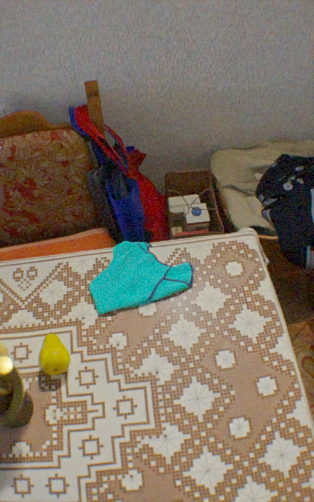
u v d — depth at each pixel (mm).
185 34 971
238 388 728
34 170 1050
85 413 707
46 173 1064
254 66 1079
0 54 930
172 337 798
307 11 927
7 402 645
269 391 720
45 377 751
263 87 1146
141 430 686
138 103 1146
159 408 711
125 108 1155
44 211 1173
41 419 699
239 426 683
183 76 1086
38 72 1002
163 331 808
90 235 1204
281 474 623
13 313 840
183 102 1164
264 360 759
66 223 1223
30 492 611
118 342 794
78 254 926
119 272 862
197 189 1268
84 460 651
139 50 997
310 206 1102
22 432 681
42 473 634
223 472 633
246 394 721
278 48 1030
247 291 858
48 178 1079
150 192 1190
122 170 1120
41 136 999
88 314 835
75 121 1017
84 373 755
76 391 733
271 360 760
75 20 892
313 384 982
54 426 691
